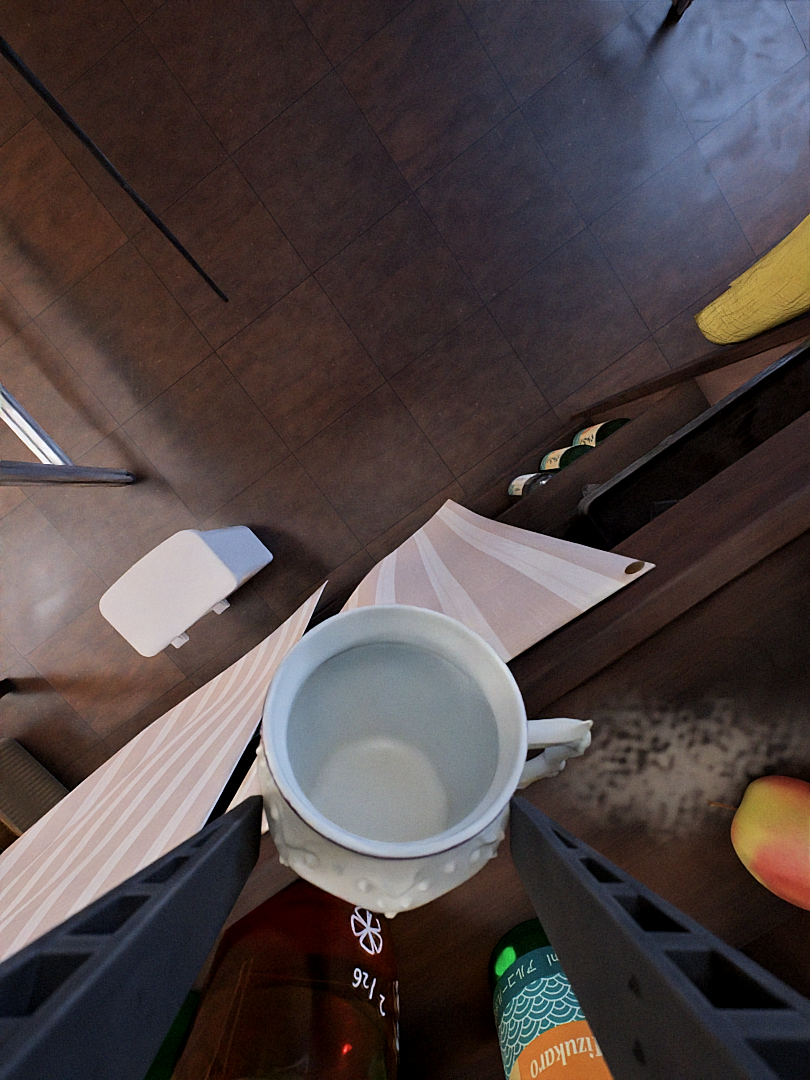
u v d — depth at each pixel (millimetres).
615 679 251
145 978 66
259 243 1035
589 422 1033
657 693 253
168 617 842
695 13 995
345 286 1055
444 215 1039
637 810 264
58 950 59
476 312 1073
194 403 1084
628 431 684
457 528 753
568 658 221
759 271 487
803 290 457
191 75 981
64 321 1047
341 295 1058
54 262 1028
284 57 982
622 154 1032
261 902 237
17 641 1159
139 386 1074
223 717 679
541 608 273
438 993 279
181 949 77
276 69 984
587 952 76
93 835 516
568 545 336
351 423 1103
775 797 231
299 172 1016
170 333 1058
